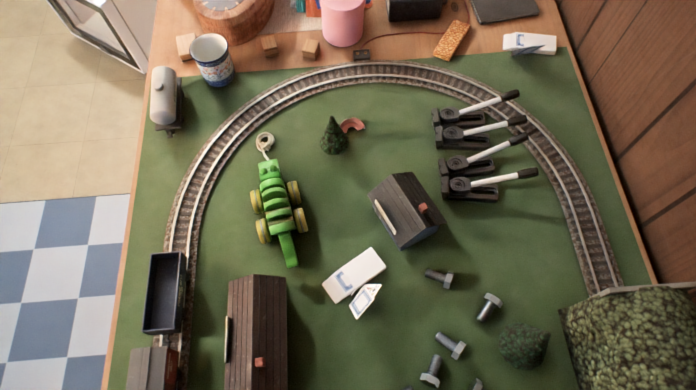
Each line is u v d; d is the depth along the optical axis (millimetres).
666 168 862
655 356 691
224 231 953
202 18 1112
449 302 875
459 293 882
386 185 895
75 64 2153
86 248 1756
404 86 1095
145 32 1975
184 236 943
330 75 1110
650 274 886
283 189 903
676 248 853
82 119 2019
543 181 976
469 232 933
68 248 1759
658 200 890
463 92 1066
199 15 1110
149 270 846
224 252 934
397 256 917
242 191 991
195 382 831
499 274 895
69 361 1583
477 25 1168
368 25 1181
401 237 866
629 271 889
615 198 954
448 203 962
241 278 830
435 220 870
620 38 970
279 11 1209
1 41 2228
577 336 809
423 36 1159
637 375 695
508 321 857
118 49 2085
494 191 958
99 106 2046
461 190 935
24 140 1982
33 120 2025
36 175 1907
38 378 1564
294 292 894
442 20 1179
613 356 726
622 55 967
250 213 968
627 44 948
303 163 1015
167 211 977
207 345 857
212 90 1109
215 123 1068
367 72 1109
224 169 1016
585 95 1066
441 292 884
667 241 875
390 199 887
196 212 968
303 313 876
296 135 1047
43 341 1615
